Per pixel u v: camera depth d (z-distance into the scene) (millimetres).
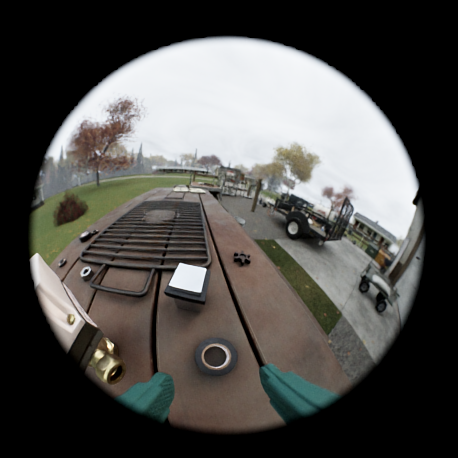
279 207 3442
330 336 505
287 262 1554
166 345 92
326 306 840
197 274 141
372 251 2785
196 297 119
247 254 299
